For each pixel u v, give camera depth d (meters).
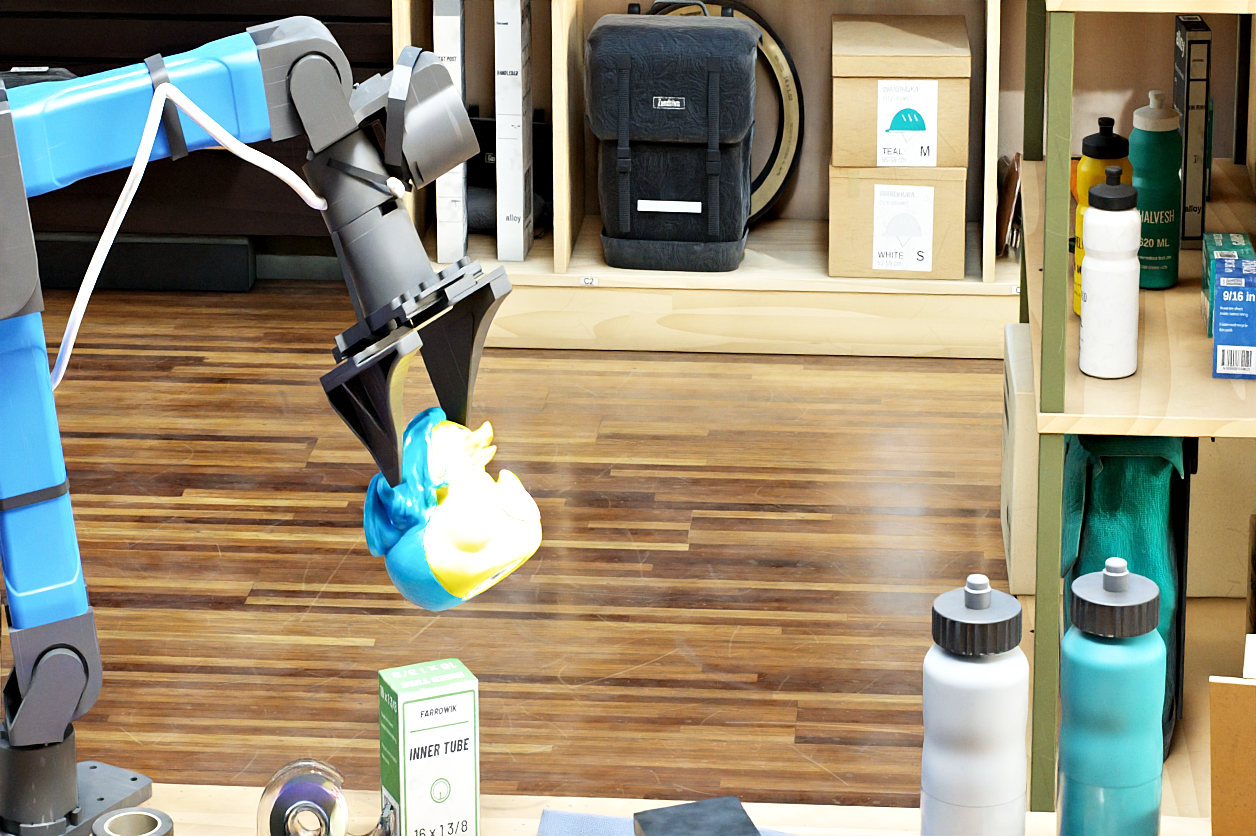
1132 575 2.556
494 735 5.306
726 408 6.625
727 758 5.227
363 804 2.778
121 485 6.275
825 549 5.978
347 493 6.232
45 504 2.651
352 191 2.644
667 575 5.877
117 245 7.291
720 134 6.822
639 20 6.877
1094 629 2.516
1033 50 5.529
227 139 2.600
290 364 6.871
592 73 6.841
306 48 2.608
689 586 5.833
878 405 6.636
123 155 2.605
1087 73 7.118
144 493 6.238
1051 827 2.734
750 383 6.753
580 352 6.926
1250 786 2.386
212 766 5.213
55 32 7.183
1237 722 2.341
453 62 6.880
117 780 2.792
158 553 5.979
